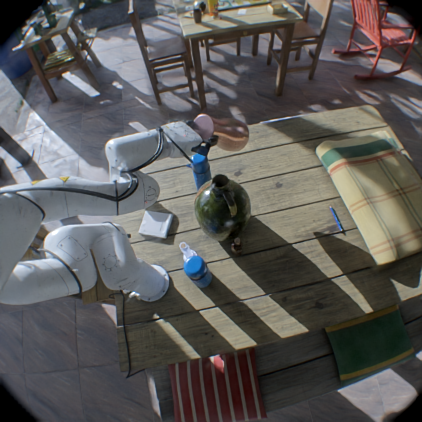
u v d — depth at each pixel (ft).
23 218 1.098
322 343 3.214
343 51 8.179
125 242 1.939
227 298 2.590
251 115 7.149
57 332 4.864
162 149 1.742
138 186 1.634
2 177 6.922
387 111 6.936
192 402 2.828
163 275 2.711
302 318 2.447
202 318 2.521
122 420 4.082
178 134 1.980
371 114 3.597
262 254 2.770
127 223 3.067
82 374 4.478
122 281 1.769
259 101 7.391
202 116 2.199
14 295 1.286
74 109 7.959
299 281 2.611
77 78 8.807
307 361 3.168
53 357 4.637
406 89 7.368
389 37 6.627
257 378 2.998
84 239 1.758
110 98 8.021
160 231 2.930
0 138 6.020
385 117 6.830
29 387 4.347
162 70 7.783
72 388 4.358
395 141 3.341
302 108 7.150
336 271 2.624
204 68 8.335
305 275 2.633
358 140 3.210
